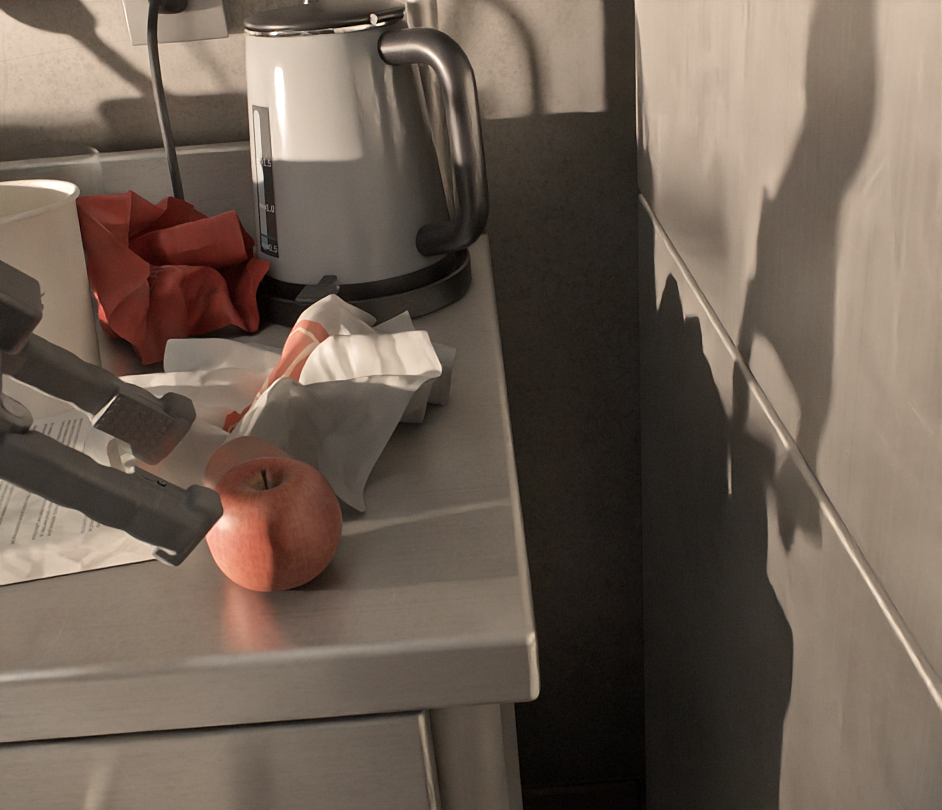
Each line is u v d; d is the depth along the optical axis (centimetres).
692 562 74.1
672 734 90.3
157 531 44.3
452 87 74.2
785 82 43.7
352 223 79.8
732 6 51.0
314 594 52.0
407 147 80.3
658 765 100.9
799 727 49.8
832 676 44.0
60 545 57.5
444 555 54.1
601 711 134.1
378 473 62.0
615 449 117.9
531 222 106.4
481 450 63.5
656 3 70.2
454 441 64.7
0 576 55.3
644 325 86.9
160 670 48.3
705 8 56.6
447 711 52.9
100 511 43.0
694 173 62.8
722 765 69.3
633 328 111.7
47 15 97.0
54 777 51.4
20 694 48.6
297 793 52.2
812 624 46.3
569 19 98.2
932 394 31.8
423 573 52.8
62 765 51.1
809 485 45.1
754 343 52.2
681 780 87.4
